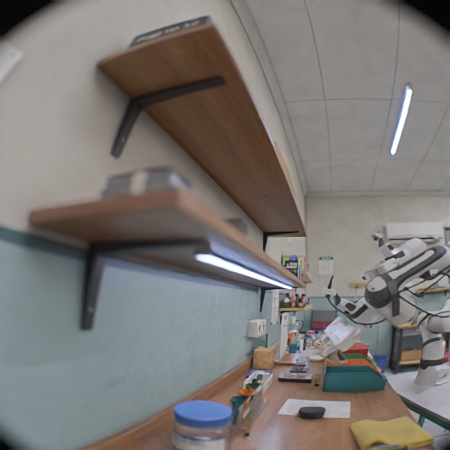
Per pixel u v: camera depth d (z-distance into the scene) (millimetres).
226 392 754
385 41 1253
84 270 355
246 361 1043
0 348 210
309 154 3099
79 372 315
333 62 1603
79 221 255
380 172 3323
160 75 378
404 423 392
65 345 303
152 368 482
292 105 2225
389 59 1425
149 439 399
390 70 1542
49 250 299
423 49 1202
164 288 551
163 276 550
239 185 841
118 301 418
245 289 1088
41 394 243
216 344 791
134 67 353
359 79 1737
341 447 363
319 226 4138
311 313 3835
